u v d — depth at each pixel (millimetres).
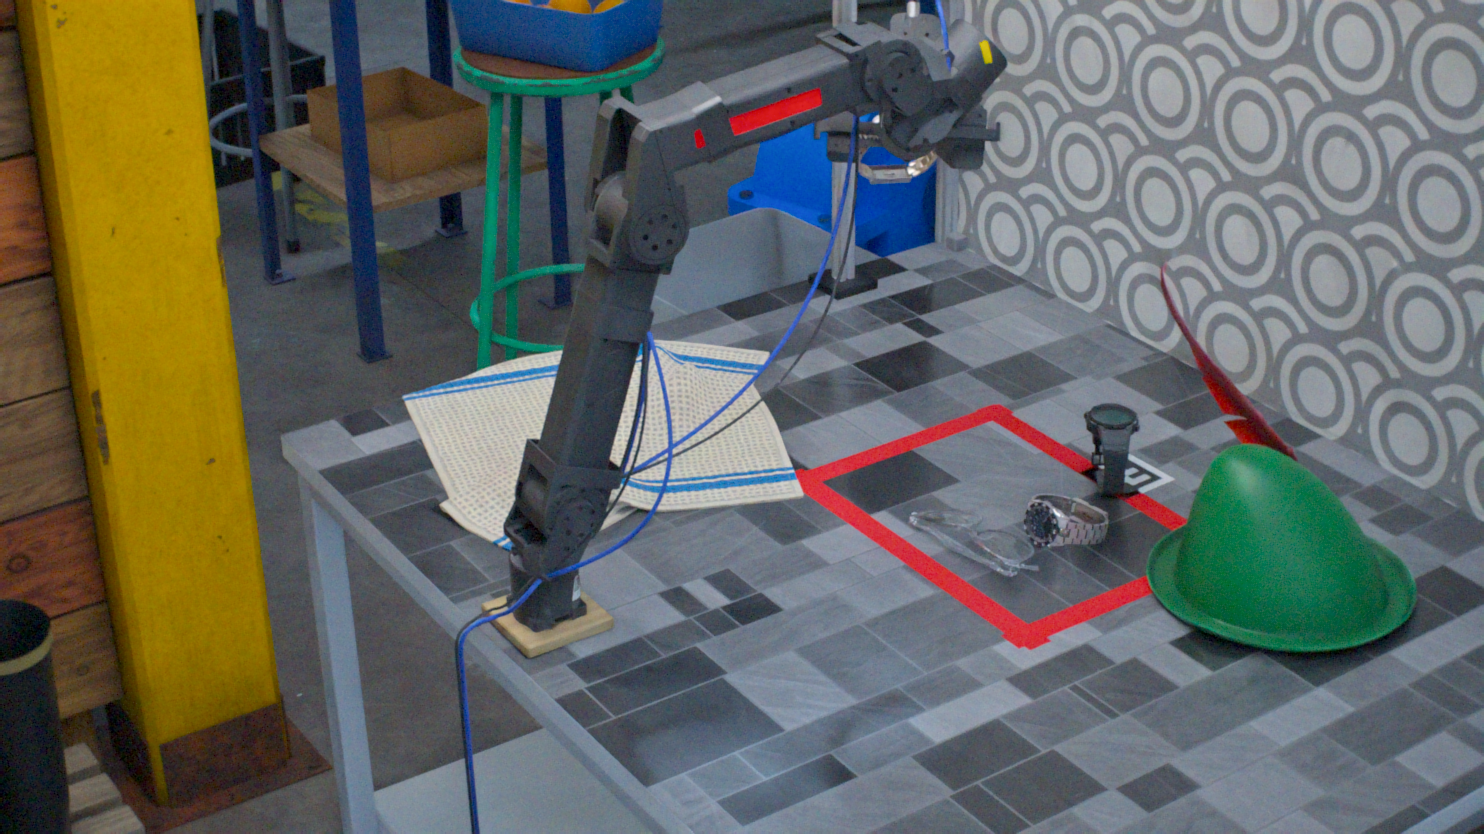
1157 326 2453
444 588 2036
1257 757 1789
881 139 2047
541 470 1911
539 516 1911
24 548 2693
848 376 2410
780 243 3484
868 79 1897
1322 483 1984
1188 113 2320
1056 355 2450
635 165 1804
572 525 1909
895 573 2051
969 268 2660
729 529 2126
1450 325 2089
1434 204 2067
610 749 1814
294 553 3452
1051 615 1984
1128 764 1785
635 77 3469
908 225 4014
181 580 2756
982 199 2659
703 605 2007
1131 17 2354
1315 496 1955
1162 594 2007
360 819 2501
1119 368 2420
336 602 2372
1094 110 2445
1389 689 1870
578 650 1944
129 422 2633
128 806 2688
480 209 4689
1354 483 2188
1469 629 1949
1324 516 1947
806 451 2261
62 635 2769
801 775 1780
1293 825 1709
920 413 2332
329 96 4220
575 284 4341
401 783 2552
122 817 2668
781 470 2221
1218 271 2346
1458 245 2055
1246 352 2342
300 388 3958
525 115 5199
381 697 3103
